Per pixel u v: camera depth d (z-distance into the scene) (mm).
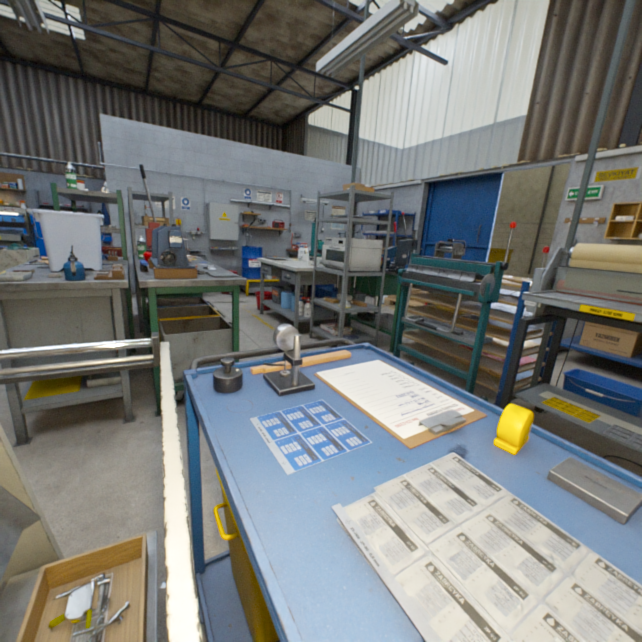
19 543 755
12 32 5899
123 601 710
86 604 650
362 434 557
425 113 5452
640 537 387
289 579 316
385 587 314
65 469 1477
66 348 665
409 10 2383
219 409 608
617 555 362
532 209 12678
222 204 5527
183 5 4888
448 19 4790
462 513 387
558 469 475
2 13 5345
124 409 1838
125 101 7821
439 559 329
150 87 7841
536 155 4063
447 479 442
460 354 2620
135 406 2026
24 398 1679
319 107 8255
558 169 11822
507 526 373
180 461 384
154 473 1486
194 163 5302
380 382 758
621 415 1794
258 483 434
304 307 3705
